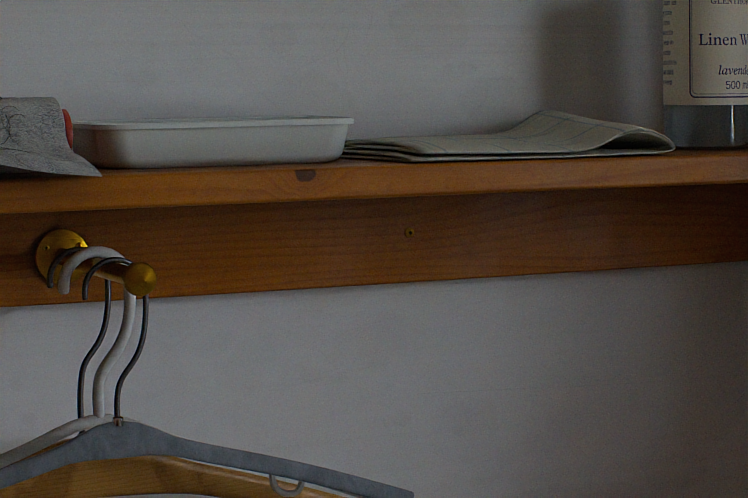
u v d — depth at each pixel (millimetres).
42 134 1196
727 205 1548
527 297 1497
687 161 1348
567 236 1486
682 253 1533
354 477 1287
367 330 1440
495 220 1458
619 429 1542
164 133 1236
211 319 1387
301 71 1403
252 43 1385
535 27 1483
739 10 1422
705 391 1575
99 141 1233
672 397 1562
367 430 1446
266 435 1412
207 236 1361
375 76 1428
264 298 1403
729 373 1584
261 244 1379
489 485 1495
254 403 1406
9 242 1300
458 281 1470
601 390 1532
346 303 1431
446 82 1454
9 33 1309
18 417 1331
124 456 1215
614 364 1535
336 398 1433
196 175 1194
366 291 1438
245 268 1375
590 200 1493
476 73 1464
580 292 1517
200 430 1389
